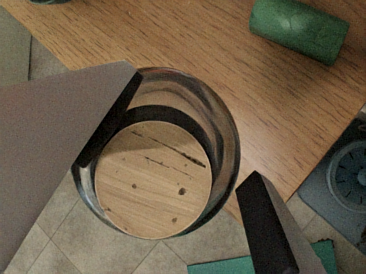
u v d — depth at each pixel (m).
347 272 0.972
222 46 0.258
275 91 0.245
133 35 0.280
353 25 0.231
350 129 0.994
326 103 0.235
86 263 1.220
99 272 1.203
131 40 0.280
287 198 0.239
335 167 0.901
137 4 0.281
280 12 0.217
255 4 0.222
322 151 0.234
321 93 0.236
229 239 1.081
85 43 0.293
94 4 0.293
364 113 0.987
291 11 0.215
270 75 0.247
